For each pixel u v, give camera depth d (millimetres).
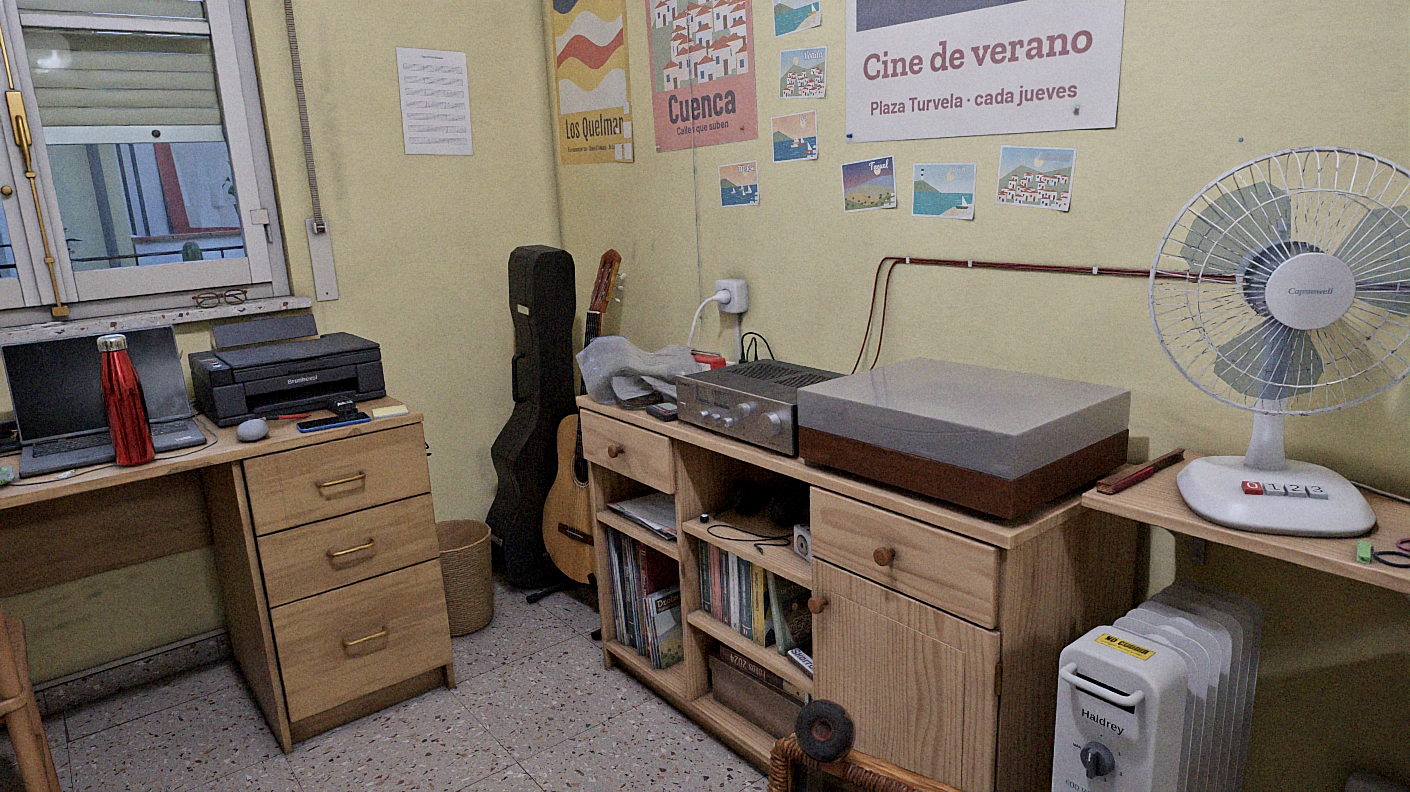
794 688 1805
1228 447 1374
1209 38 1289
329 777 1931
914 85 1709
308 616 1980
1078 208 1496
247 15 2296
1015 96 1547
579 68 2635
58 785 1844
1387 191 1155
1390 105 1136
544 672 2310
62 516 2117
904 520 1370
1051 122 1504
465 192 2689
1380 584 987
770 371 1854
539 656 2390
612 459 2055
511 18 2691
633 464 1984
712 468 1939
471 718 2124
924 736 1419
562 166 2819
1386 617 1245
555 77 2753
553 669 2323
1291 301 1060
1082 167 1477
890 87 1754
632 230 2572
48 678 2215
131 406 1726
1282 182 1249
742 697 1933
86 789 1925
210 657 2437
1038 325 1596
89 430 1947
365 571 2045
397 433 2040
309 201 2419
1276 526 1085
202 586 2406
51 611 2196
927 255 1761
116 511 2186
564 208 2858
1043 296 1578
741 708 1943
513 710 2149
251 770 1966
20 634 1693
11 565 2069
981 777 1341
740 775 1875
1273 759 1406
